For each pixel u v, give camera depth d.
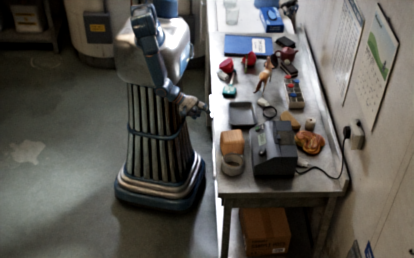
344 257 2.523
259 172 2.436
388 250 1.960
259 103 2.840
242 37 3.301
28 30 4.508
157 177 3.244
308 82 3.041
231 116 2.751
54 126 3.901
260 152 2.413
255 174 2.443
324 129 2.745
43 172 3.559
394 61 1.895
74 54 4.595
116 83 4.344
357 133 2.213
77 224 3.268
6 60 4.446
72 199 3.410
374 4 2.098
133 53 2.625
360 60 2.273
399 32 1.848
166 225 3.321
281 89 2.969
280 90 2.962
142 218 3.345
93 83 4.318
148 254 3.152
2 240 3.136
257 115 2.783
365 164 2.214
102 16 4.045
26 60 4.471
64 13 4.762
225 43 3.234
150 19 2.125
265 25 3.488
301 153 2.596
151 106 2.900
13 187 3.441
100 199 3.430
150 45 2.174
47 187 3.466
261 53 3.186
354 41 2.338
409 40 1.764
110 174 3.598
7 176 3.506
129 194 3.312
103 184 3.526
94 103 4.133
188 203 3.325
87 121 3.972
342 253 2.556
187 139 3.292
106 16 4.048
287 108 2.848
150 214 3.374
